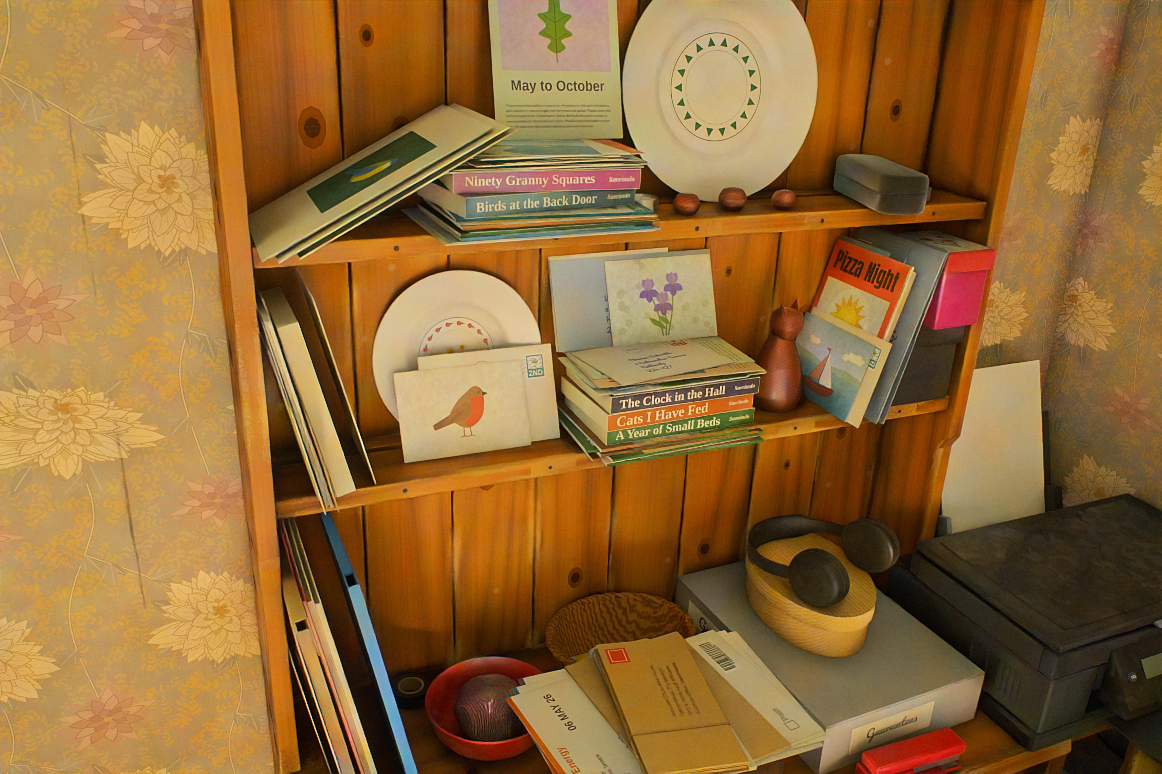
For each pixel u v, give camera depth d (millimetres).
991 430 1502
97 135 973
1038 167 1492
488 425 1148
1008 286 1559
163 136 998
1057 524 1429
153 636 1195
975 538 1384
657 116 1135
